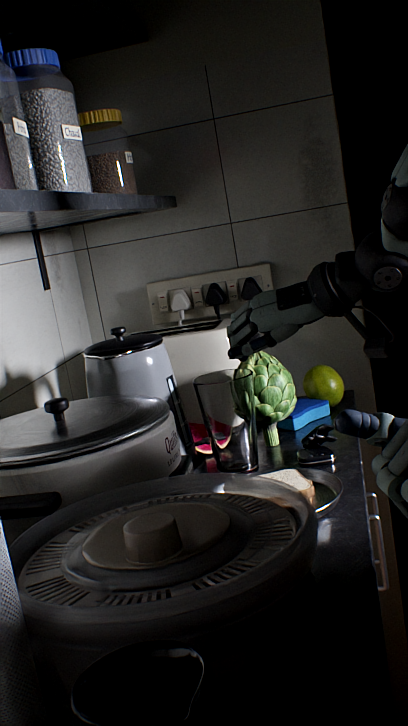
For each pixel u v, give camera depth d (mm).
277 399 1158
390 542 1553
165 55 1429
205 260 1497
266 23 1387
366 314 3552
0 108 800
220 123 1438
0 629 462
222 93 1426
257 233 1469
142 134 1467
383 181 5361
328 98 1395
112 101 1464
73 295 1502
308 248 1458
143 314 1542
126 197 1104
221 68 1417
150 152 1472
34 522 737
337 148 1411
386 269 796
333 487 978
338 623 667
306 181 1433
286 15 1378
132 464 759
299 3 1370
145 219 1501
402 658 1602
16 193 718
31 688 480
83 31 1252
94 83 1463
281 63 1397
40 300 1335
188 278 1477
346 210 1431
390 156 5102
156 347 1077
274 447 1203
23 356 1235
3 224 910
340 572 759
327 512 903
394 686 1619
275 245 1468
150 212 1496
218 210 1473
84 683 383
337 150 1412
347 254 852
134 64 1442
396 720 1635
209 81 1425
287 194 1444
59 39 1272
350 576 747
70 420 837
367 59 5219
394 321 3551
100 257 1533
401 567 2467
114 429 775
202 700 363
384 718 534
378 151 5325
